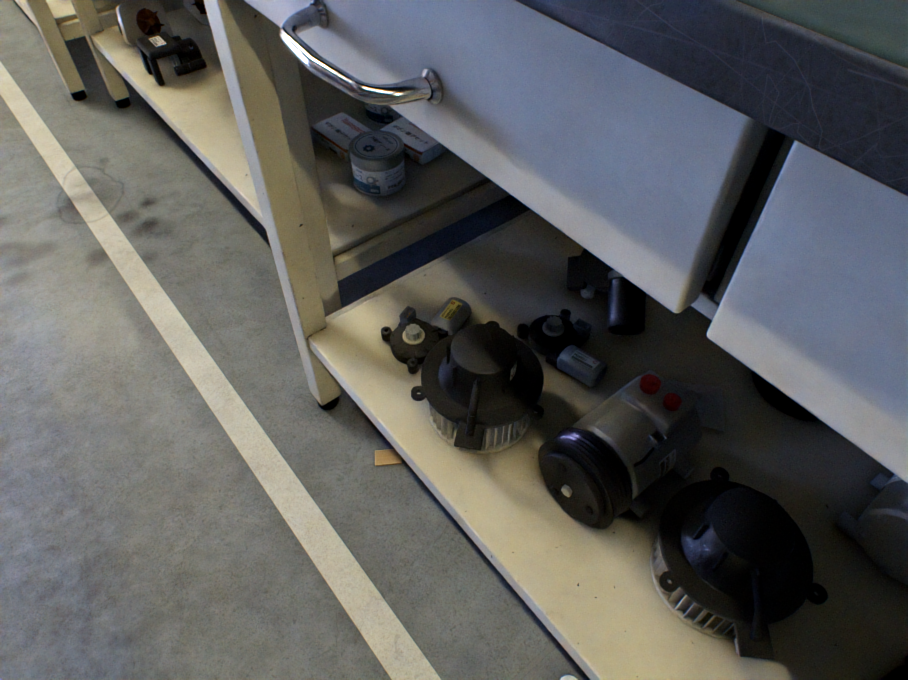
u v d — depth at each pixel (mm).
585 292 1001
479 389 761
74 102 1756
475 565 941
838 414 268
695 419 762
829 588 727
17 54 1928
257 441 1071
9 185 1513
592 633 692
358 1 406
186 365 1173
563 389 902
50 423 1089
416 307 1001
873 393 250
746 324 283
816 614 708
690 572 660
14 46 1960
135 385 1143
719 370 928
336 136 1253
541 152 337
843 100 178
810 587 651
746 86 198
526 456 832
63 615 888
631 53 225
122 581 919
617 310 931
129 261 1349
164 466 1039
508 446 838
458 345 777
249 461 1047
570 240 1109
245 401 1124
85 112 1724
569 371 903
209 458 1050
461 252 1085
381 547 957
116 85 1691
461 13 334
